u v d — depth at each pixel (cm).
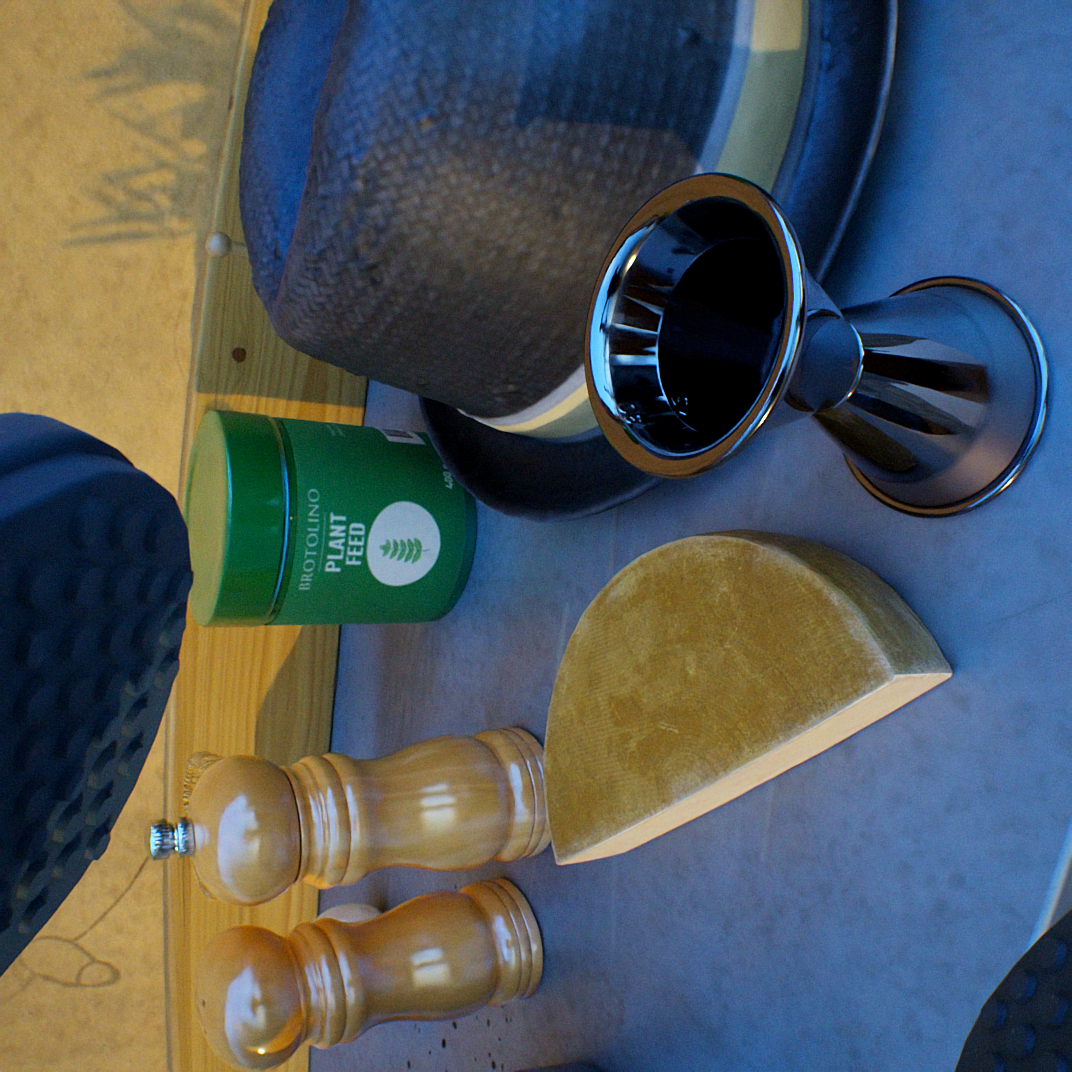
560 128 19.8
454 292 22.4
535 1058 30.9
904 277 19.5
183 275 42.4
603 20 19.0
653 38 19.5
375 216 20.6
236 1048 24.2
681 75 20.0
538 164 20.1
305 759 28.0
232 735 46.4
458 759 29.4
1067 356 16.0
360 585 34.0
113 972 46.6
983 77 17.5
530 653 32.5
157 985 48.4
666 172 21.0
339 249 21.3
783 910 21.6
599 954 28.0
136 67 38.8
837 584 18.2
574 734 25.2
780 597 19.2
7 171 36.5
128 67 38.5
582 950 28.9
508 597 34.0
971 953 16.9
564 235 21.5
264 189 26.7
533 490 31.2
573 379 25.7
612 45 19.3
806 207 21.9
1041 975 5.8
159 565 5.5
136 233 40.6
